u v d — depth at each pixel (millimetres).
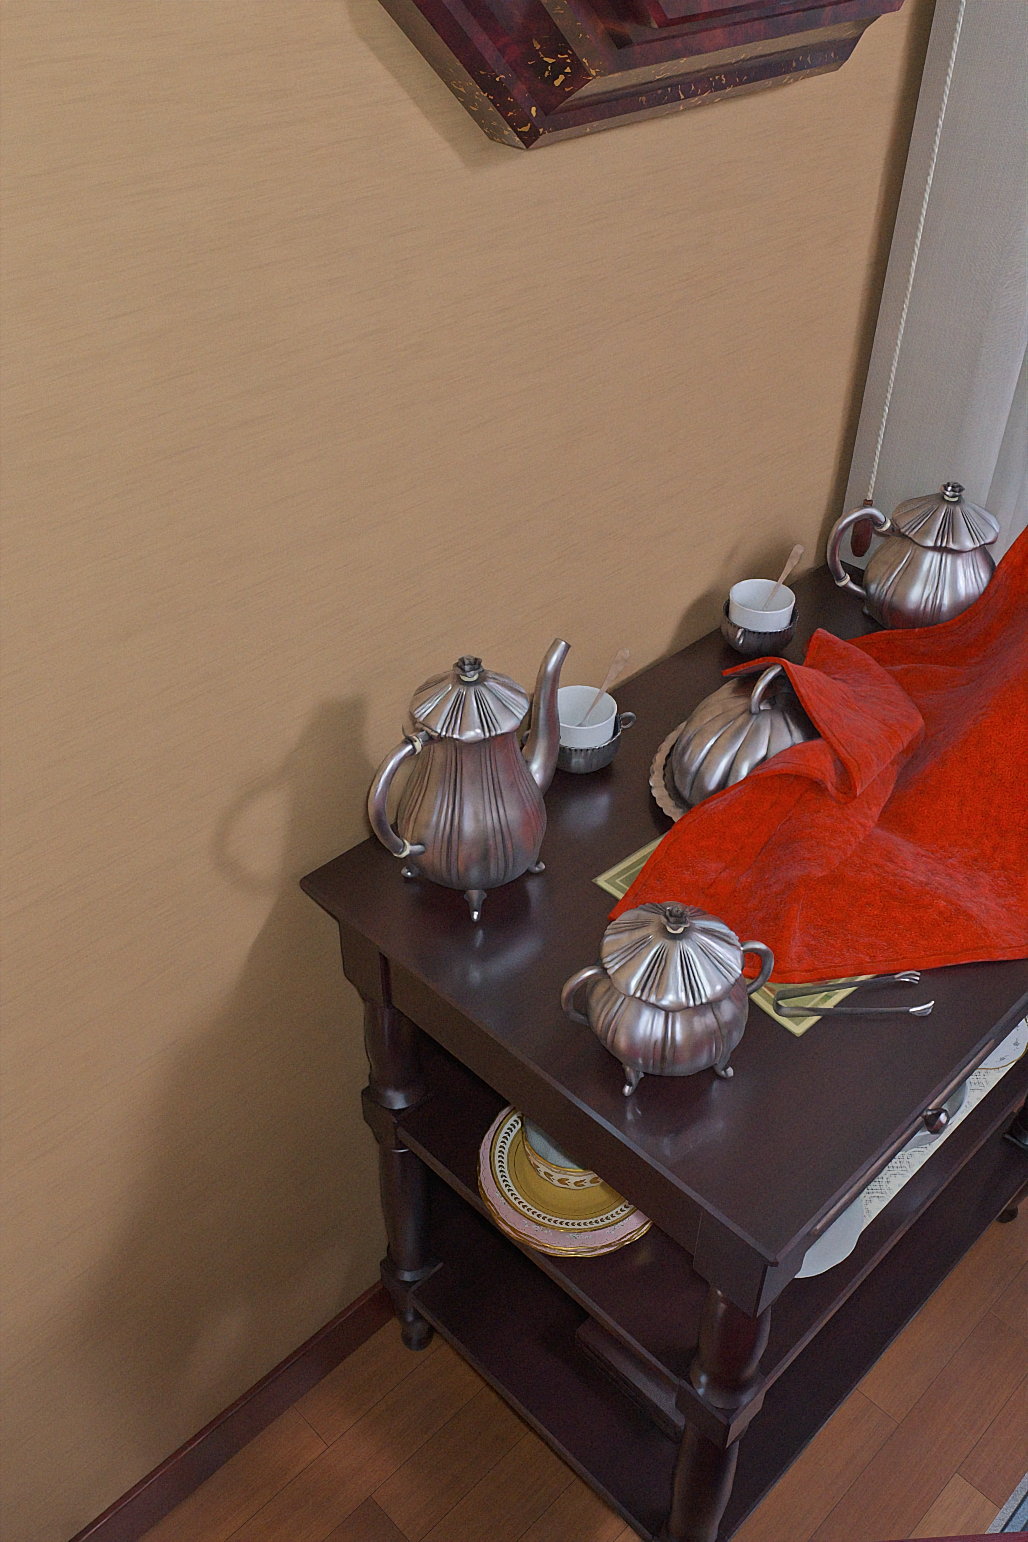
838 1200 813
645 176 967
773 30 860
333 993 1155
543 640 1138
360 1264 1416
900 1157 1166
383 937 980
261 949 1057
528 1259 1402
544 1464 1384
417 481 943
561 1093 874
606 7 743
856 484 1366
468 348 920
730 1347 928
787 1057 893
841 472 1376
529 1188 1114
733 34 836
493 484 1002
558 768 1136
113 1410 1207
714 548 1267
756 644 1244
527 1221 1090
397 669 1020
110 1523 1272
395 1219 1300
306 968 1111
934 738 1113
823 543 1419
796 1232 791
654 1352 1028
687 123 973
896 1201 1133
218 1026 1063
